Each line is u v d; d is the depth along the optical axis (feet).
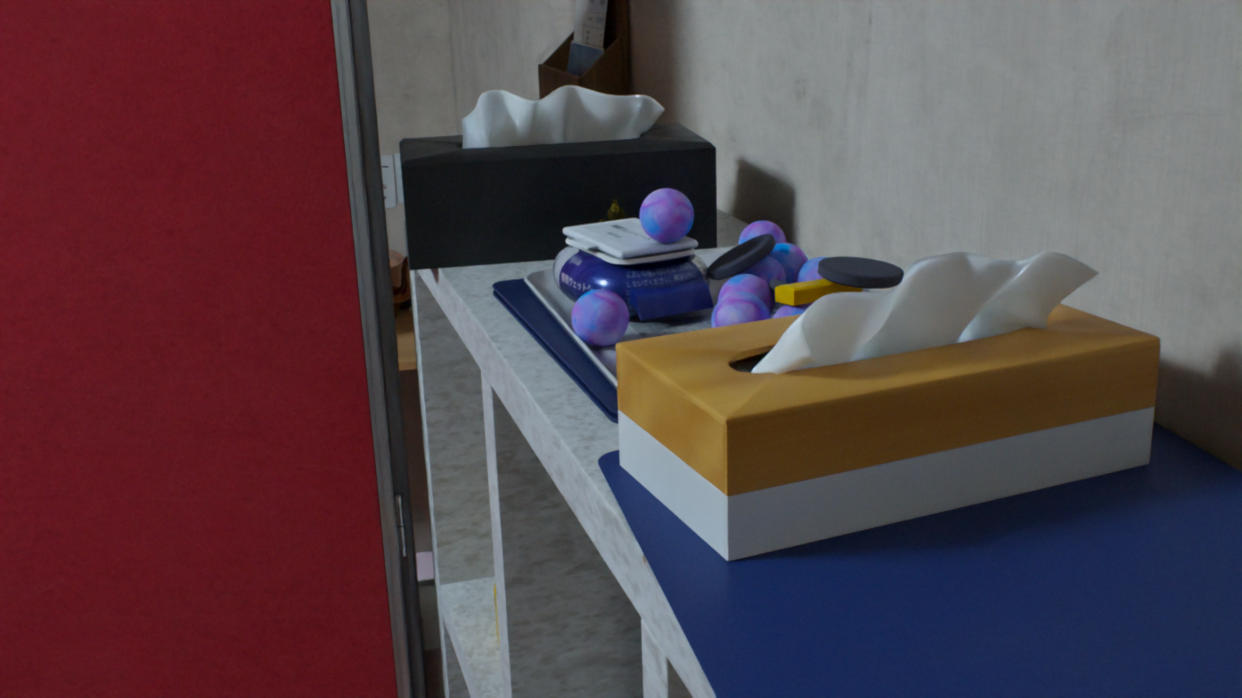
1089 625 1.604
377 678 4.502
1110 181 2.330
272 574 4.336
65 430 4.098
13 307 3.964
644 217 2.772
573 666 3.191
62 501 4.165
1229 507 1.911
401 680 4.517
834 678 1.509
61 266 3.947
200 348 4.078
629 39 4.976
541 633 3.138
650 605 1.832
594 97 3.533
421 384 4.191
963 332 2.099
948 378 1.866
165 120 3.861
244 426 4.172
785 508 1.813
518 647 3.131
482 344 2.947
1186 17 2.098
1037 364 1.924
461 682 4.514
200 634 4.365
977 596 1.683
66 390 4.061
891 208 3.127
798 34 3.515
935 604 1.666
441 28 8.780
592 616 3.166
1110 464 2.039
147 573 4.276
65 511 4.177
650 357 1.998
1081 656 1.537
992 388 1.902
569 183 3.485
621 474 2.103
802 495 1.819
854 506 1.860
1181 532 1.838
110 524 4.210
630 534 1.902
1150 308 2.266
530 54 6.609
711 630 1.623
